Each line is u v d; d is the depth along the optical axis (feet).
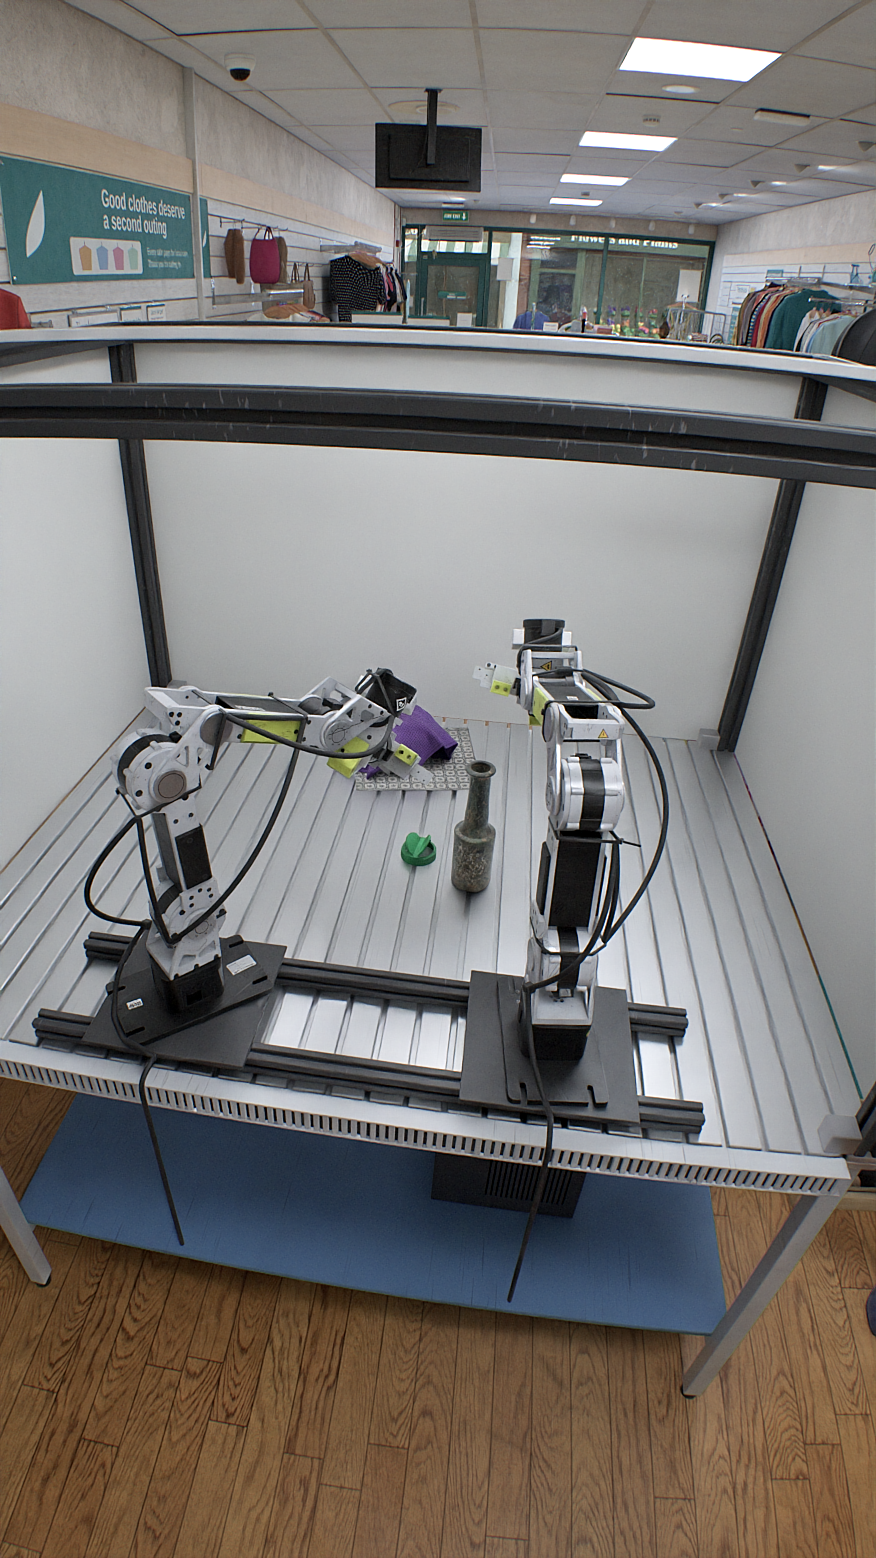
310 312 15.149
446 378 5.126
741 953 4.266
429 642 6.116
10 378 4.210
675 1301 4.666
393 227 33.564
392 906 4.522
